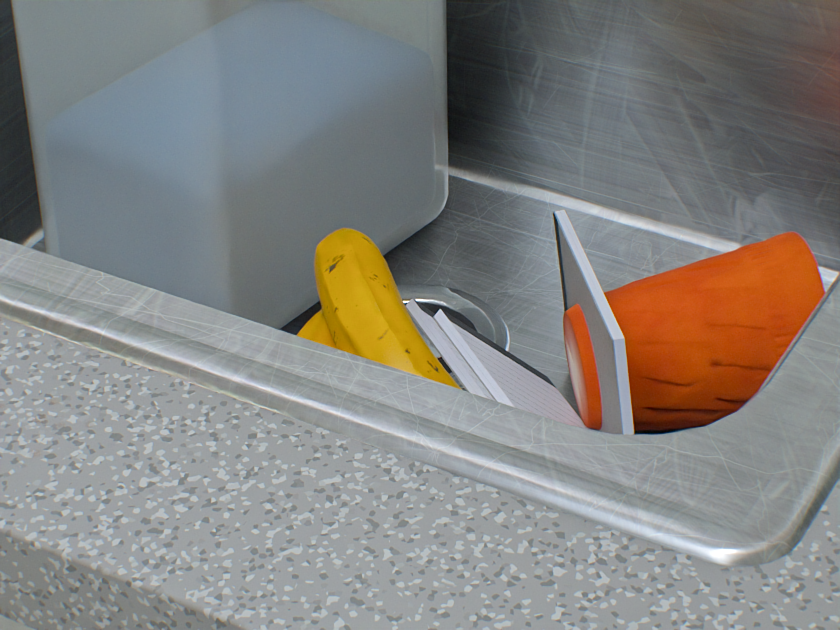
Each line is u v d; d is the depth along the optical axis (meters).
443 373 0.903
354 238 0.953
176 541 0.683
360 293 0.917
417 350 0.902
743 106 1.067
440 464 0.708
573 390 1.000
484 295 1.079
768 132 1.067
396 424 0.721
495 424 0.722
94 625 0.691
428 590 0.663
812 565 0.668
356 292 0.918
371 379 0.743
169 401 0.740
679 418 0.961
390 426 0.720
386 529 0.685
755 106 1.064
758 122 1.067
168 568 0.673
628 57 1.087
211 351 0.756
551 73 1.114
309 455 0.715
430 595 0.661
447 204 1.145
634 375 0.948
